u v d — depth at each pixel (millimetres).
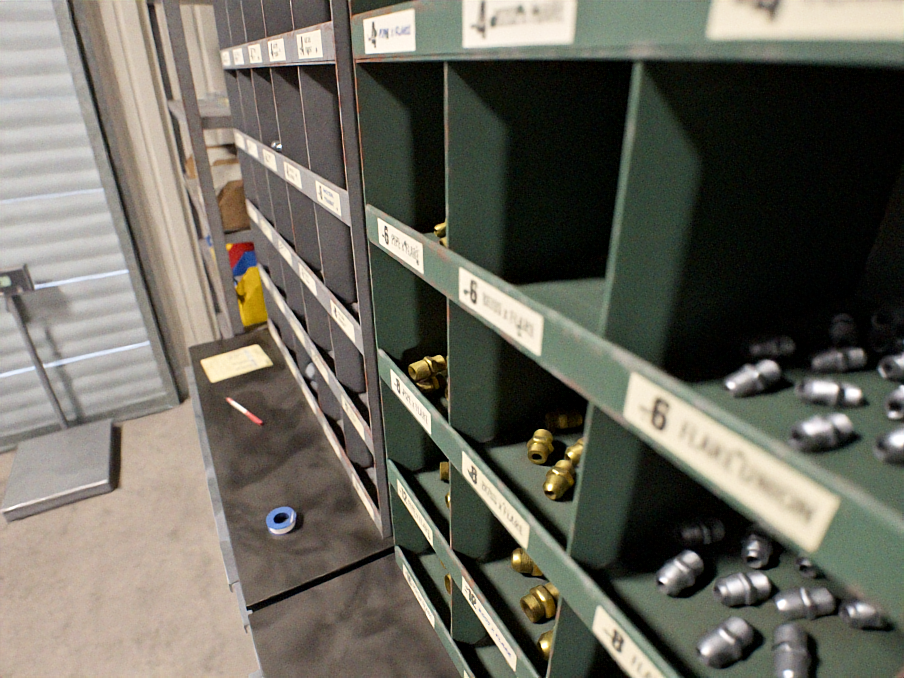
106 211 2259
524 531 398
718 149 259
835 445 251
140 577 1814
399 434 694
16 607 1690
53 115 2025
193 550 1925
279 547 829
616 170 459
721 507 443
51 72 1975
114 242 2319
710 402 223
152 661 1547
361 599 747
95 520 2045
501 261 439
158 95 2231
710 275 301
